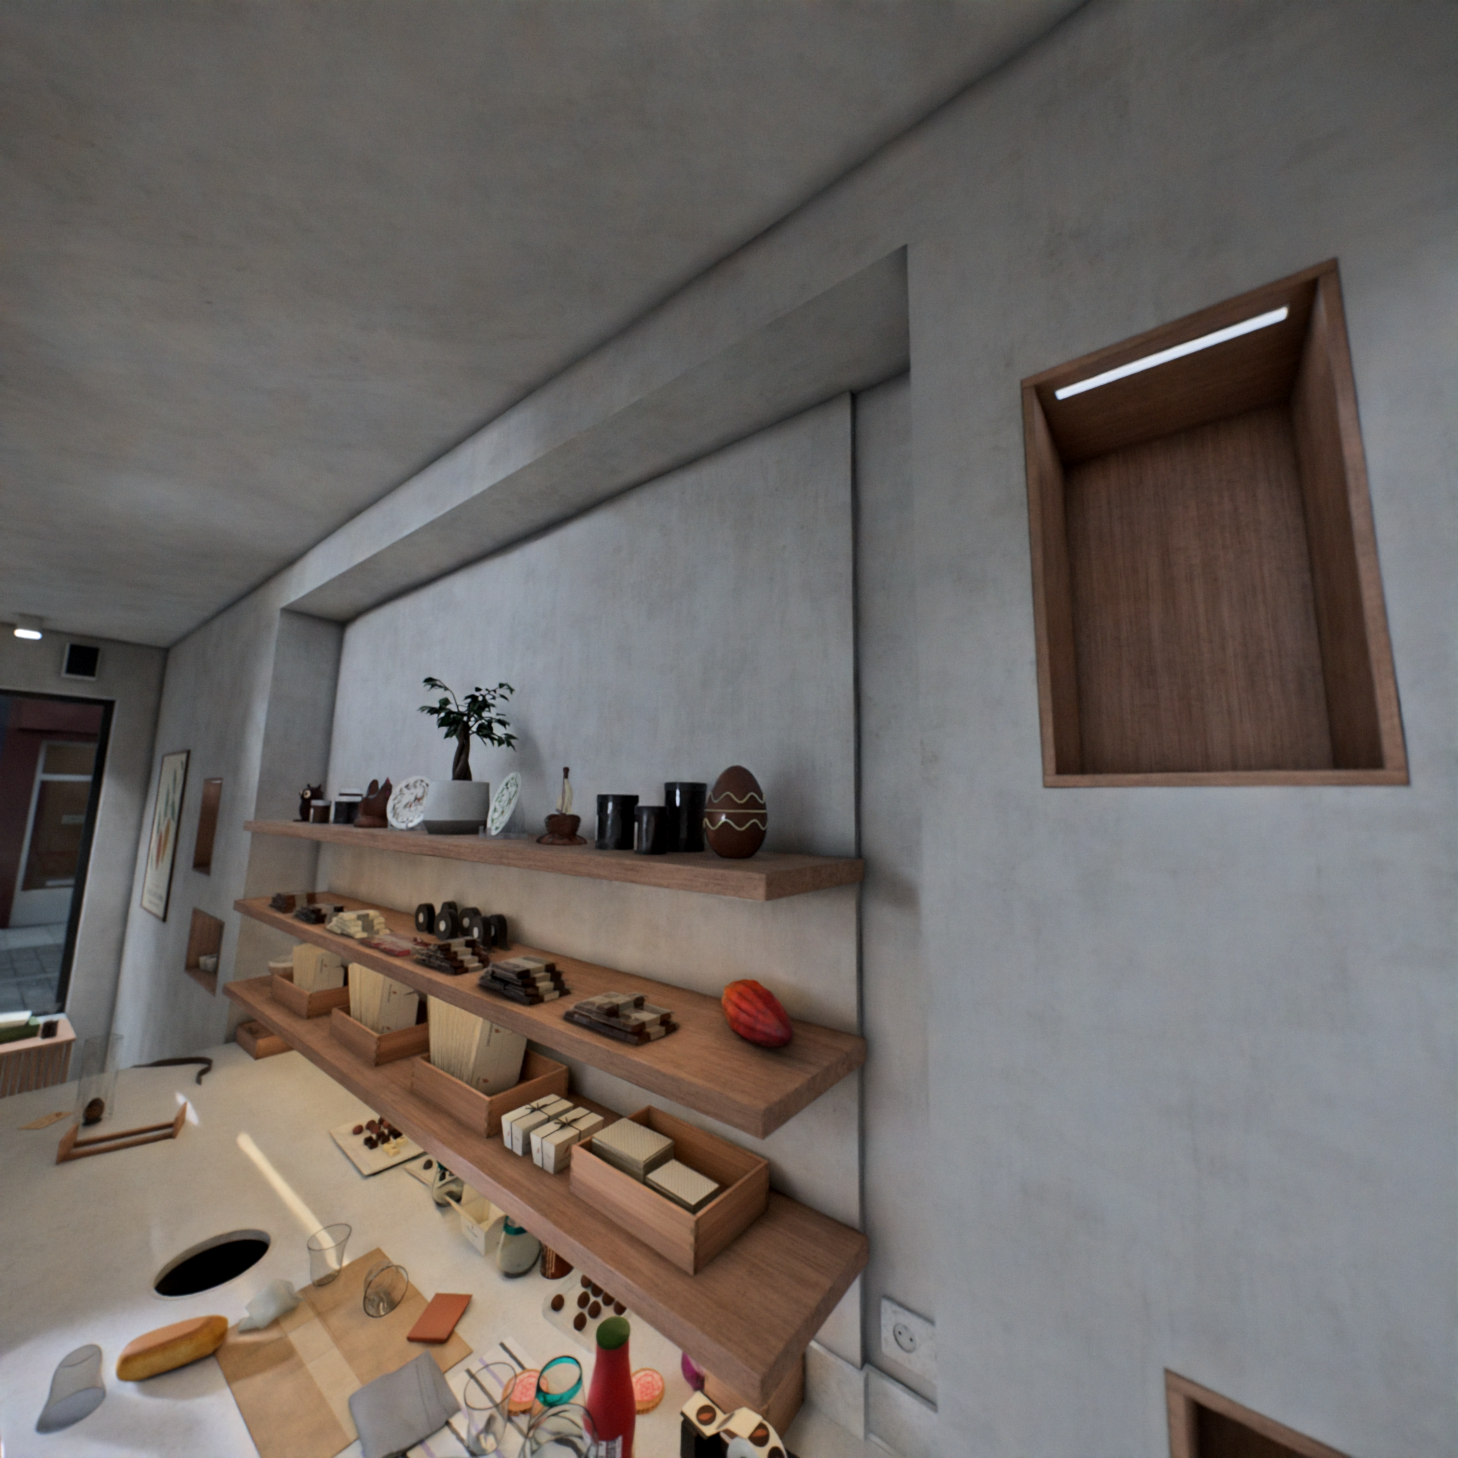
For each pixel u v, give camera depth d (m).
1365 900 0.534
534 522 1.839
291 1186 1.563
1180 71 0.706
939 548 0.819
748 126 0.931
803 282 1.027
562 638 1.747
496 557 2.040
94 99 0.908
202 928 3.031
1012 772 0.727
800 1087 0.866
